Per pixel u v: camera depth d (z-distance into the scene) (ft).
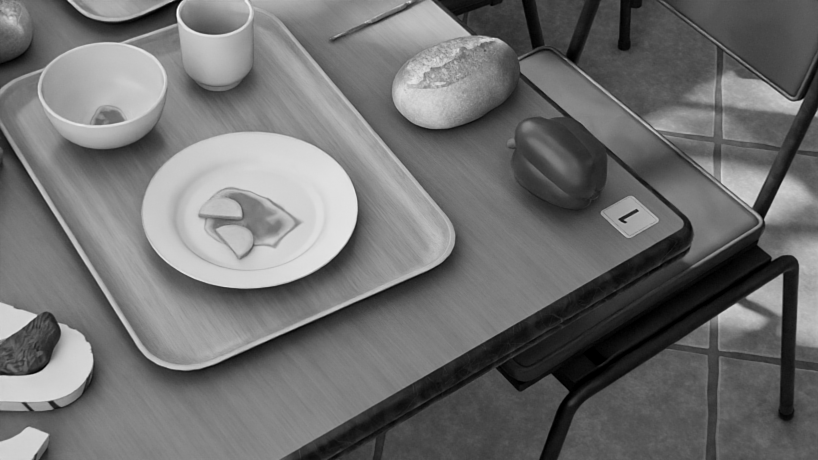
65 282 4.357
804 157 8.315
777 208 8.040
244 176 4.627
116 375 4.145
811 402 7.184
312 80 4.953
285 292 4.359
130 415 4.059
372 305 4.362
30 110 4.806
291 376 4.175
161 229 4.415
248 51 4.831
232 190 4.585
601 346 5.561
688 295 5.751
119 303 4.267
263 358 4.212
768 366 7.316
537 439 6.956
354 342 4.267
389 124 4.873
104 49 4.761
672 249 4.606
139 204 4.559
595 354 5.534
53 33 5.080
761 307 7.568
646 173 5.965
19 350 4.081
